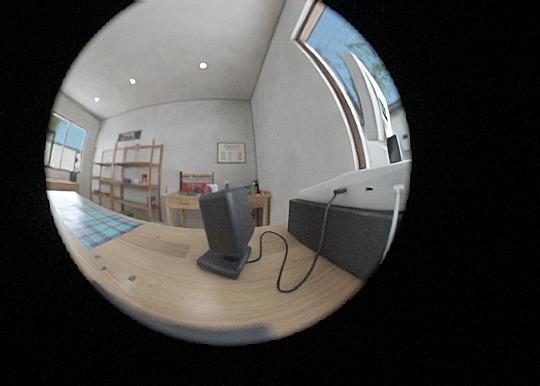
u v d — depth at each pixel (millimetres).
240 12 495
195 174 1794
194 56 1150
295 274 94
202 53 1116
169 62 1159
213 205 139
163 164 1916
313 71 475
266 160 1557
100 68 598
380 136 60
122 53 632
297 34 461
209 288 88
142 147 1915
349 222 80
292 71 709
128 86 1333
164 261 131
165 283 80
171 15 418
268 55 1063
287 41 592
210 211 139
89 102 1085
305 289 57
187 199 1316
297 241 191
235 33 810
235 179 1954
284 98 953
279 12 401
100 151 1822
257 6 384
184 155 1974
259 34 791
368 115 70
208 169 1956
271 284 87
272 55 963
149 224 279
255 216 1776
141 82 1375
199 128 2089
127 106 1891
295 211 226
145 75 1256
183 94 1996
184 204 1301
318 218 147
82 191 1255
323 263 90
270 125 1373
